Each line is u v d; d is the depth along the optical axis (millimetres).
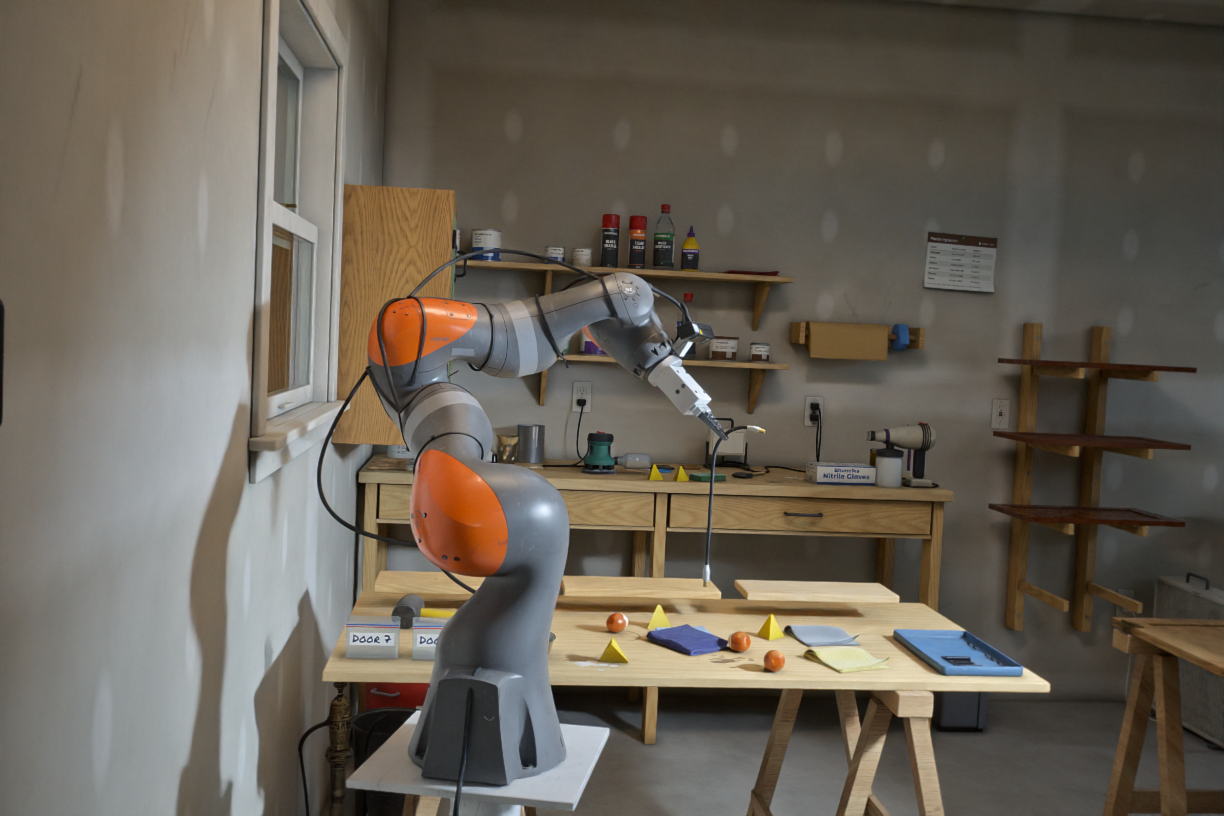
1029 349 4686
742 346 4638
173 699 1654
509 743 1750
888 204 4664
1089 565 4742
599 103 4527
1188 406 4840
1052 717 4625
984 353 4739
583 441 4596
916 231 4682
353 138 3490
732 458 4660
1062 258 4749
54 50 1112
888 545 4641
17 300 1049
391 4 4427
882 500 4132
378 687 3659
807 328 4555
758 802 2913
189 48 1598
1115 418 4811
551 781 1754
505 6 4470
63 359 1170
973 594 4793
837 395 4688
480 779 1725
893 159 4655
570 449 4593
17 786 1094
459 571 1771
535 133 4509
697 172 4580
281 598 2536
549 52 4497
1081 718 4629
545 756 1793
